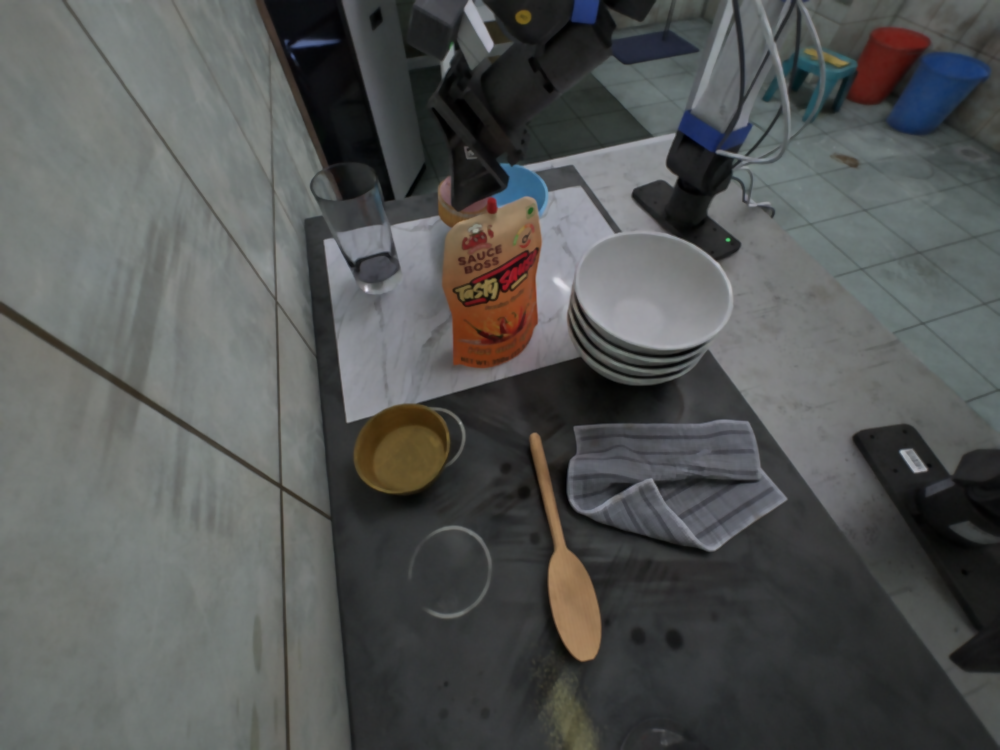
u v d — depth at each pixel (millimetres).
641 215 701
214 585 210
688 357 376
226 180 377
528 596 360
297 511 331
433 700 322
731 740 307
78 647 137
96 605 146
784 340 555
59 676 129
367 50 1408
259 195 461
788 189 1981
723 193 732
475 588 364
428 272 577
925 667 330
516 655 337
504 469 423
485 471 422
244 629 224
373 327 525
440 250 602
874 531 422
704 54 1598
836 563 372
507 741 308
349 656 339
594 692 324
